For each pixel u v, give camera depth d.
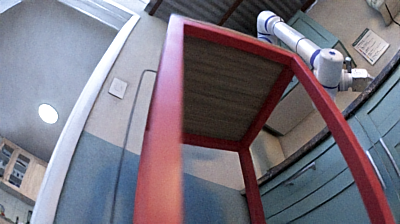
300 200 0.742
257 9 1.944
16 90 2.222
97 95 0.867
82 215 0.517
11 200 2.271
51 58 2.020
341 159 0.671
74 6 1.464
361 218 0.491
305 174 0.784
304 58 0.856
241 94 0.640
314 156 0.777
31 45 1.878
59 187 0.514
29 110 2.450
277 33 1.029
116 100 0.921
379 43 1.108
